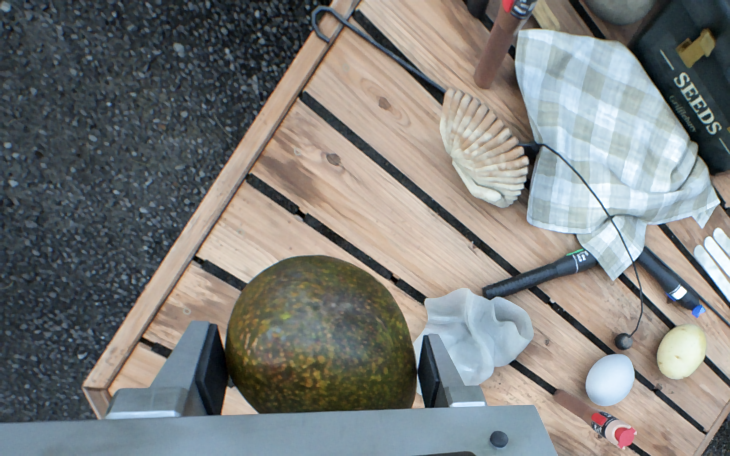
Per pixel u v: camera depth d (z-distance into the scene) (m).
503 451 0.123
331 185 0.395
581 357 0.551
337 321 0.135
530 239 0.484
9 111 0.813
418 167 0.420
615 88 0.469
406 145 0.411
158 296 0.367
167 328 0.375
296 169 0.382
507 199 0.436
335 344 0.134
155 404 0.103
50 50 0.817
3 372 0.907
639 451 0.634
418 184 0.424
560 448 0.576
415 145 0.414
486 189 0.423
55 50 0.819
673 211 0.537
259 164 0.370
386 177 0.411
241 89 0.940
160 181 0.925
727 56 0.401
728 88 0.431
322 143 0.384
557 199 0.479
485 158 0.393
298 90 0.369
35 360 0.919
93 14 0.826
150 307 0.366
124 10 0.840
